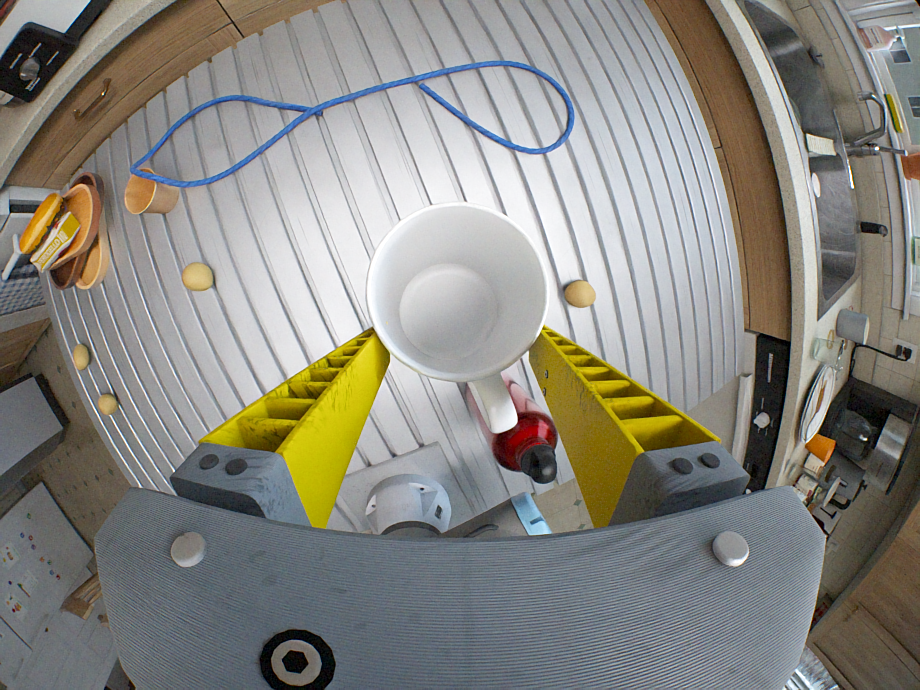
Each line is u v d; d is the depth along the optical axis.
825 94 0.295
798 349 0.465
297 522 0.058
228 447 0.055
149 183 0.271
